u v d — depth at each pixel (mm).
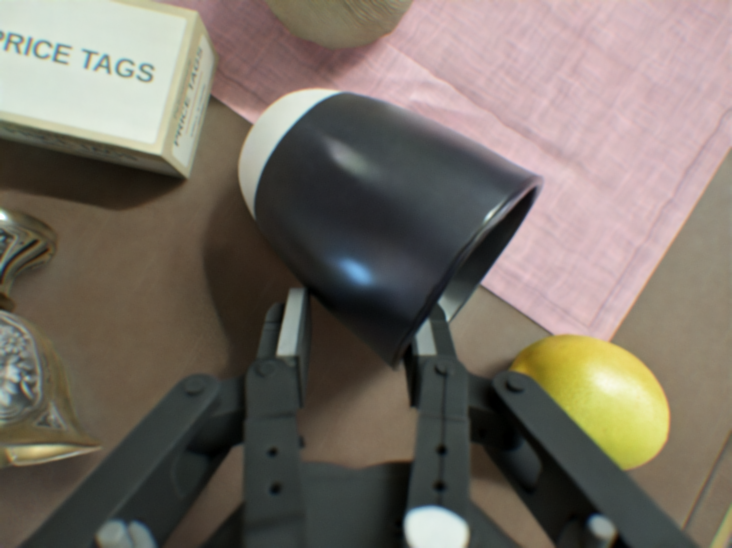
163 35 190
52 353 176
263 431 110
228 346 216
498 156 156
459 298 211
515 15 237
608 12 239
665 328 227
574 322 224
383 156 147
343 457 214
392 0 191
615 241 229
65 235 217
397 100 229
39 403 158
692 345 227
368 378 218
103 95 187
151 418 119
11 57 187
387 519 99
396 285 140
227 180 223
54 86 187
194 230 220
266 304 218
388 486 105
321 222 150
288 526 89
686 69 238
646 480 220
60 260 215
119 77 188
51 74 187
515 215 192
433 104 230
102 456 208
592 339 188
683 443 222
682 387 225
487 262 208
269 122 169
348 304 154
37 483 206
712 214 234
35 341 169
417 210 139
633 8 241
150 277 217
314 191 152
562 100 234
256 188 169
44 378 165
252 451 106
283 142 161
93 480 105
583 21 237
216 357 215
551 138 232
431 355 140
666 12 242
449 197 139
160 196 221
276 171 161
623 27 238
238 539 96
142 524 110
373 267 143
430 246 136
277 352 141
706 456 222
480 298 224
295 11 193
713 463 222
